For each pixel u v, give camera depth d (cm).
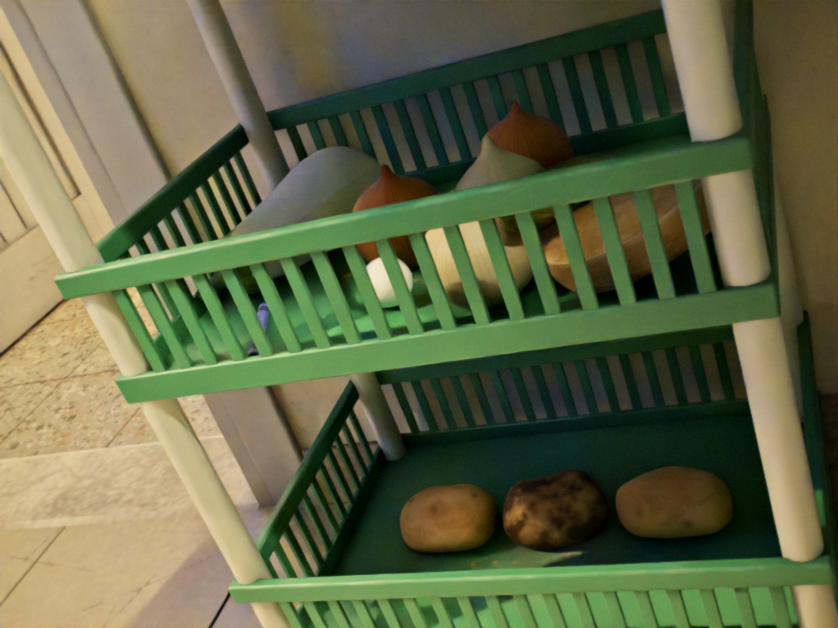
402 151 89.0
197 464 70.5
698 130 47.7
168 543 118.4
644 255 54.5
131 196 98.3
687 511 75.5
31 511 135.5
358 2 82.8
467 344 57.6
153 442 142.5
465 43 82.1
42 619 113.2
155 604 108.7
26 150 59.7
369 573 87.2
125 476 135.5
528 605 68.0
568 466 91.3
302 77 87.8
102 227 227.4
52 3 89.2
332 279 57.9
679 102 79.9
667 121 77.3
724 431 88.4
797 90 76.9
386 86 82.0
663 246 51.1
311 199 75.1
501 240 53.7
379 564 87.8
